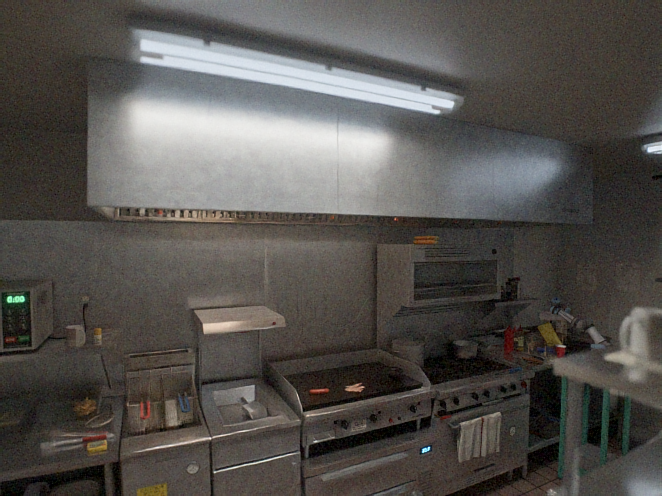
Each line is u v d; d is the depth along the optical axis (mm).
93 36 1176
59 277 2224
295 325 2877
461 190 2053
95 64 1313
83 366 2284
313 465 2102
